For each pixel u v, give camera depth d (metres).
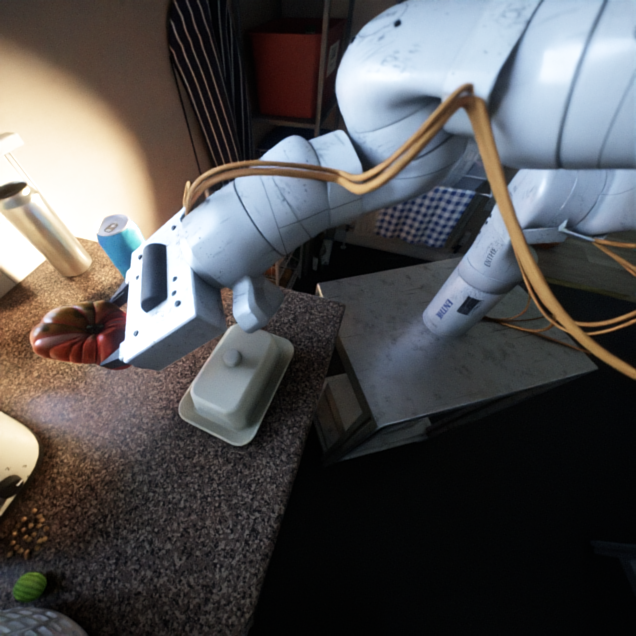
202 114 0.826
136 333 0.216
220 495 0.305
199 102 0.799
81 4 0.471
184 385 0.382
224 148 0.905
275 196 0.172
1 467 0.275
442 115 0.108
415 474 1.092
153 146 0.730
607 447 1.112
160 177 0.787
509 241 0.338
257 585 0.261
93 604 0.255
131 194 0.710
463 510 1.016
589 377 1.292
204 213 0.189
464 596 0.878
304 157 0.164
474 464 1.103
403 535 0.981
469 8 0.110
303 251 1.627
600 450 1.107
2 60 0.400
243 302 0.198
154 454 0.332
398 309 0.584
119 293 0.292
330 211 0.180
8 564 0.273
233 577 0.264
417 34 0.119
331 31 0.851
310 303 0.458
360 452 1.022
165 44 0.664
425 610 0.864
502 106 0.109
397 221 1.321
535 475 1.069
